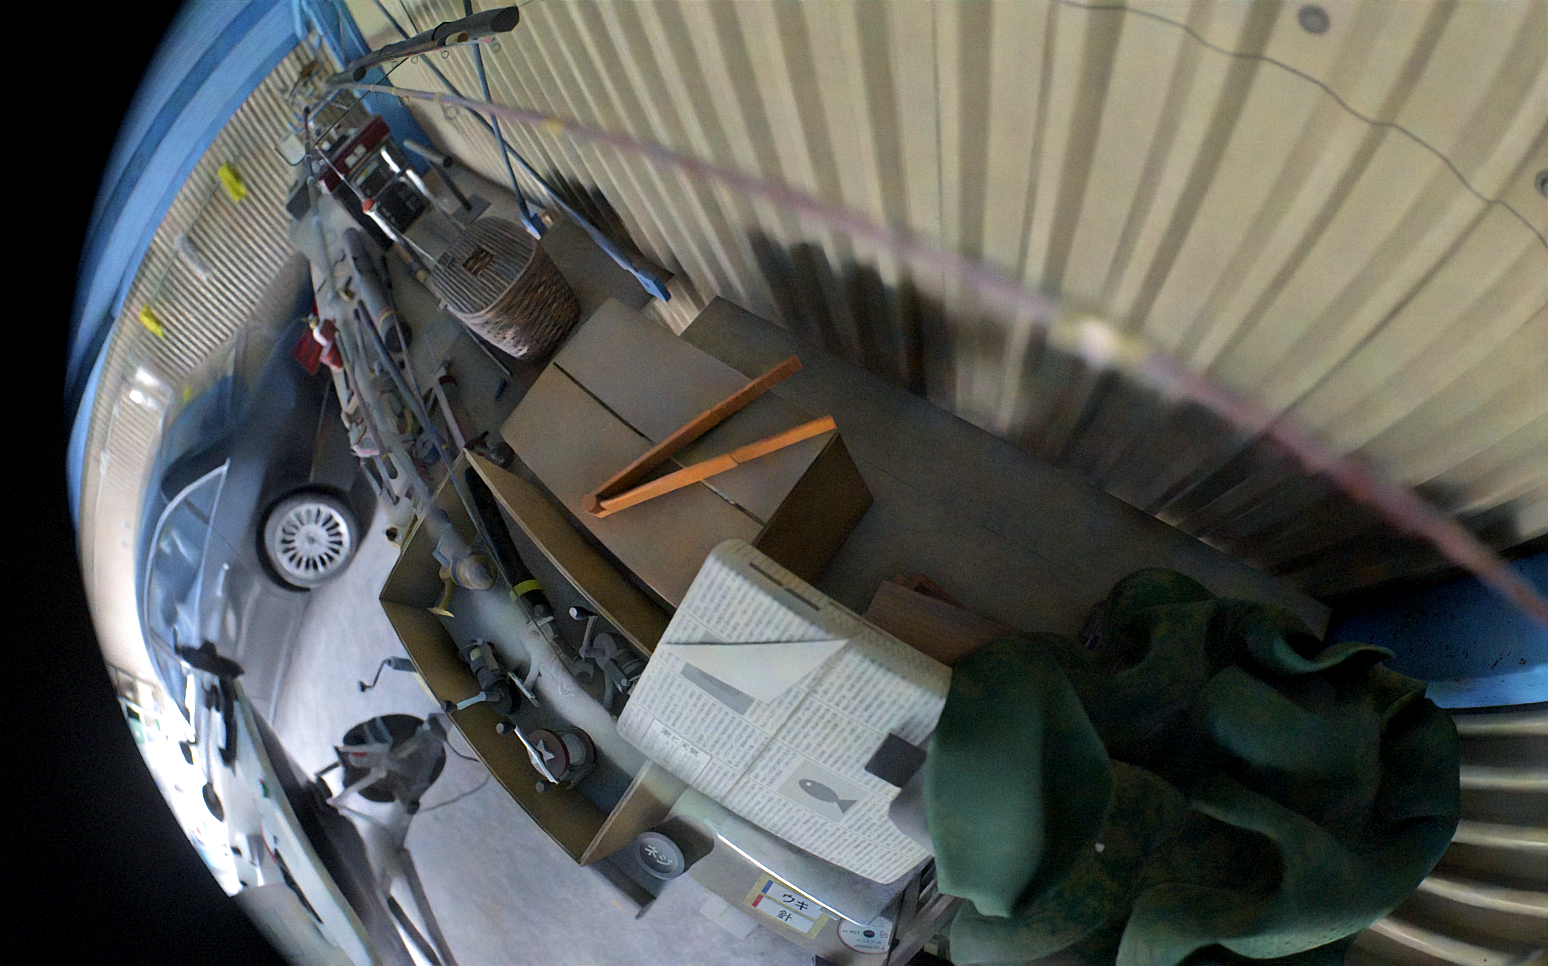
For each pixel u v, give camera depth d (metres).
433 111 0.912
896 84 0.336
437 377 0.781
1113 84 0.257
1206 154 0.252
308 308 1.275
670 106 0.480
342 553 1.617
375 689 1.404
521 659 0.481
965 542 0.666
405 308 0.939
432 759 0.994
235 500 0.903
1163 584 0.403
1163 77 0.236
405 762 0.890
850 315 0.670
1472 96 0.126
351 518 1.652
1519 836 0.131
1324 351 0.305
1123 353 0.083
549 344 0.802
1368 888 0.143
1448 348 0.236
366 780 0.667
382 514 1.838
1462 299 0.213
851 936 0.411
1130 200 0.326
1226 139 0.244
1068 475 0.700
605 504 0.427
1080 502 0.683
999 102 0.311
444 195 1.166
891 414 0.749
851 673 0.349
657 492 0.446
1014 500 0.688
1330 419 0.371
